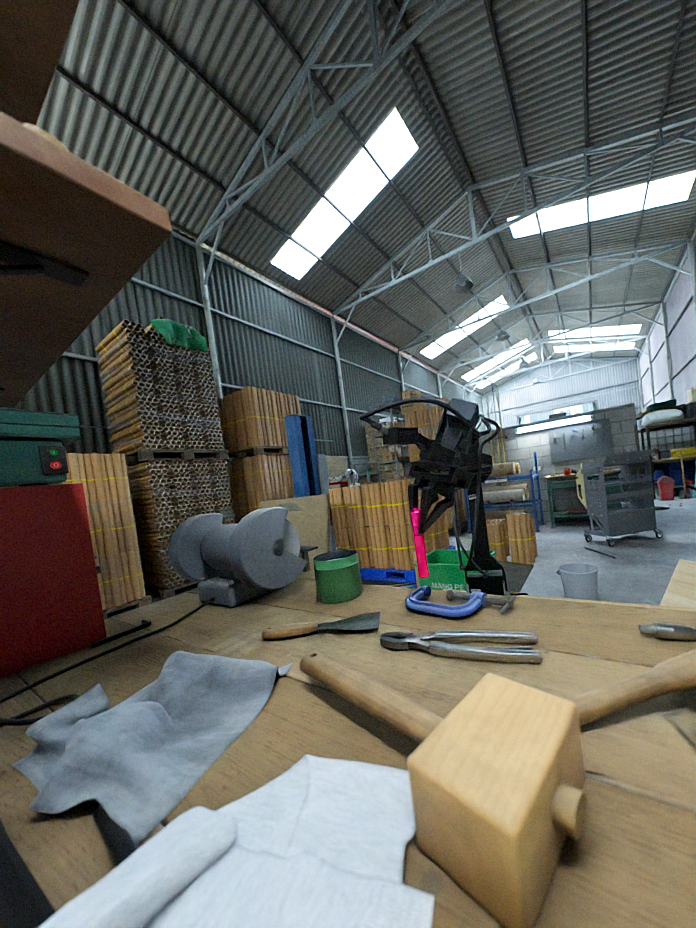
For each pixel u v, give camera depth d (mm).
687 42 4011
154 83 3907
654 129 4956
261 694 389
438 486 498
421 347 12098
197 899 194
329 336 8560
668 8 3732
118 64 3675
